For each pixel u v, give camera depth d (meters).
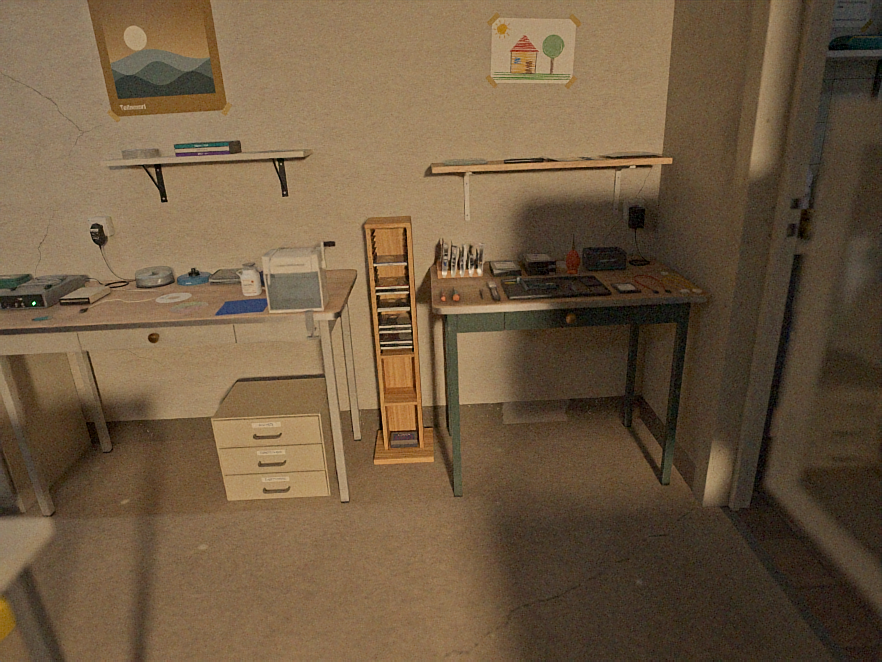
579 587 1.694
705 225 1.898
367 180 2.215
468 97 2.124
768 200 1.642
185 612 1.658
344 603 1.671
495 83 2.107
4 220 2.217
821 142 2.222
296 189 2.217
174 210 2.228
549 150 2.199
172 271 2.311
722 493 1.991
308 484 2.131
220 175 2.189
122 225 2.240
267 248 2.292
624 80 2.121
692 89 1.938
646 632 1.536
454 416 2.002
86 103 2.083
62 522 2.060
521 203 2.265
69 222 2.229
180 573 1.805
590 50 2.082
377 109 2.127
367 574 1.775
